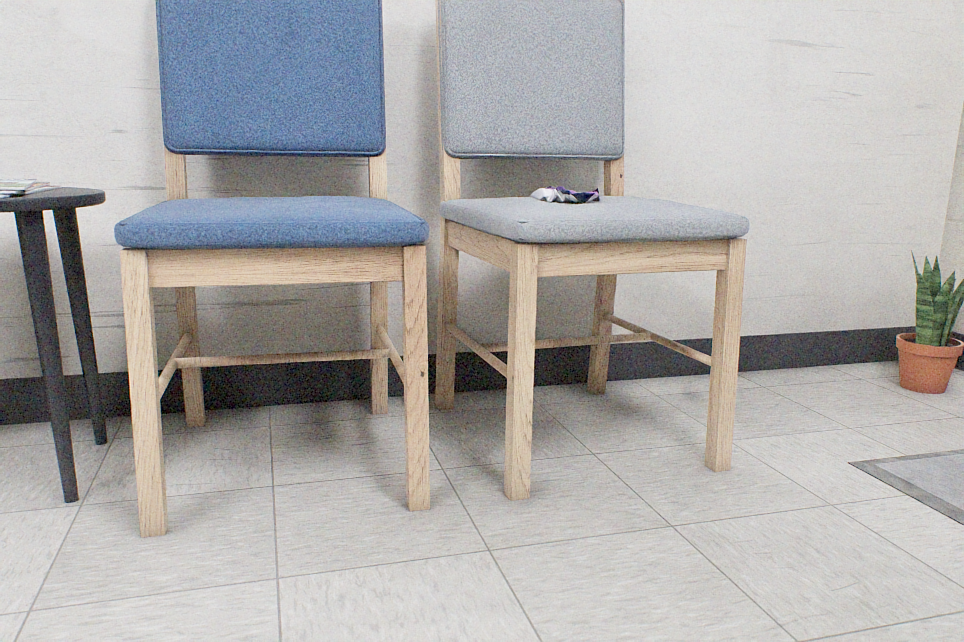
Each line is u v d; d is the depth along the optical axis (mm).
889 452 1541
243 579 1051
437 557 1116
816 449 1550
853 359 2188
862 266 2132
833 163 2031
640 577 1073
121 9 1501
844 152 2033
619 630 953
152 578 1049
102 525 1192
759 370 2106
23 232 1167
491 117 1597
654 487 1361
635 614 987
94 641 915
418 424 1228
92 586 1028
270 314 1712
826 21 1932
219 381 1707
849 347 2175
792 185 2011
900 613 999
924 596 1038
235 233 1089
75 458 1443
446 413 1723
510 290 1253
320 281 1154
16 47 1467
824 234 2073
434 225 1770
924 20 2011
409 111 1697
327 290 1735
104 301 1610
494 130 1602
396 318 1794
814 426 1681
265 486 1338
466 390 1878
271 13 1465
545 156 1654
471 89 1580
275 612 978
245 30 1455
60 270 1574
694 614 989
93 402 1483
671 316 1998
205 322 1677
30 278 1183
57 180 1536
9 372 1590
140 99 1545
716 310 1391
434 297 1808
